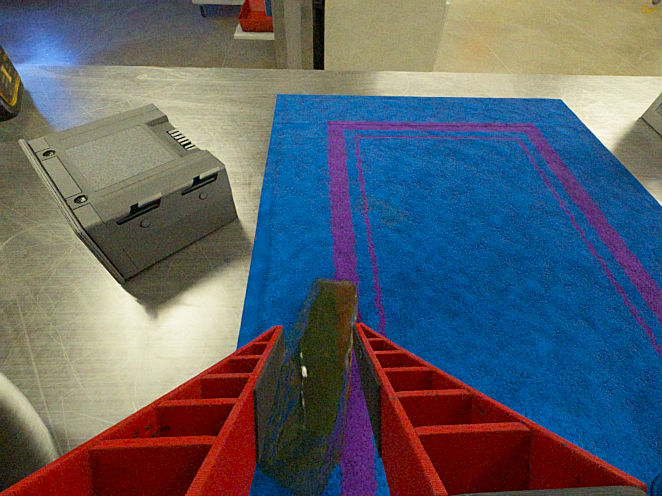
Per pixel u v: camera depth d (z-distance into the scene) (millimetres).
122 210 163
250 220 225
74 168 182
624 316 182
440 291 188
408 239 213
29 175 247
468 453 62
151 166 187
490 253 207
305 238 210
